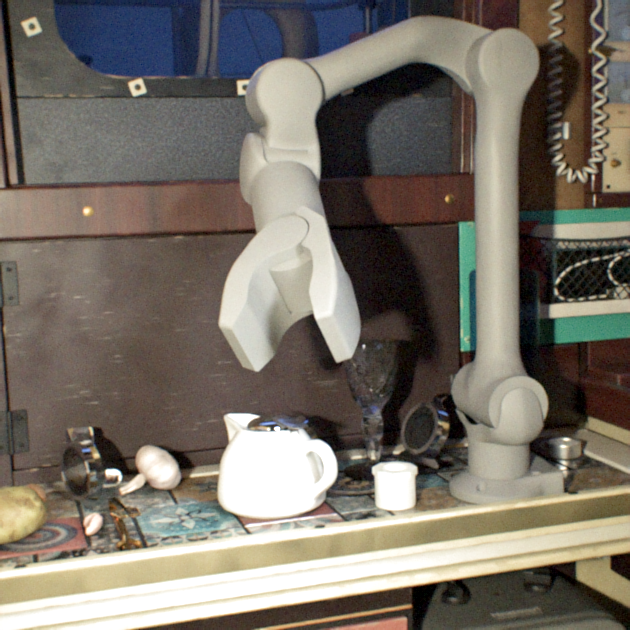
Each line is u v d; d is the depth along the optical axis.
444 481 1.151
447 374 1.324
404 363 1.303
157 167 1.231
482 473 1.081
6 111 1.139
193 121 1.237
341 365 1.278
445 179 1.284
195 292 1.211
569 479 1.145
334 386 1.278
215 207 1.199
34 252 1.150
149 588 0.910
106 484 1.081
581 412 1.385
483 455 1.077
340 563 0.964
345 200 1.247
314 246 0.852
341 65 0.992
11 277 1.143
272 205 0.920
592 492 1.044
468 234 1.320
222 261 1.216
